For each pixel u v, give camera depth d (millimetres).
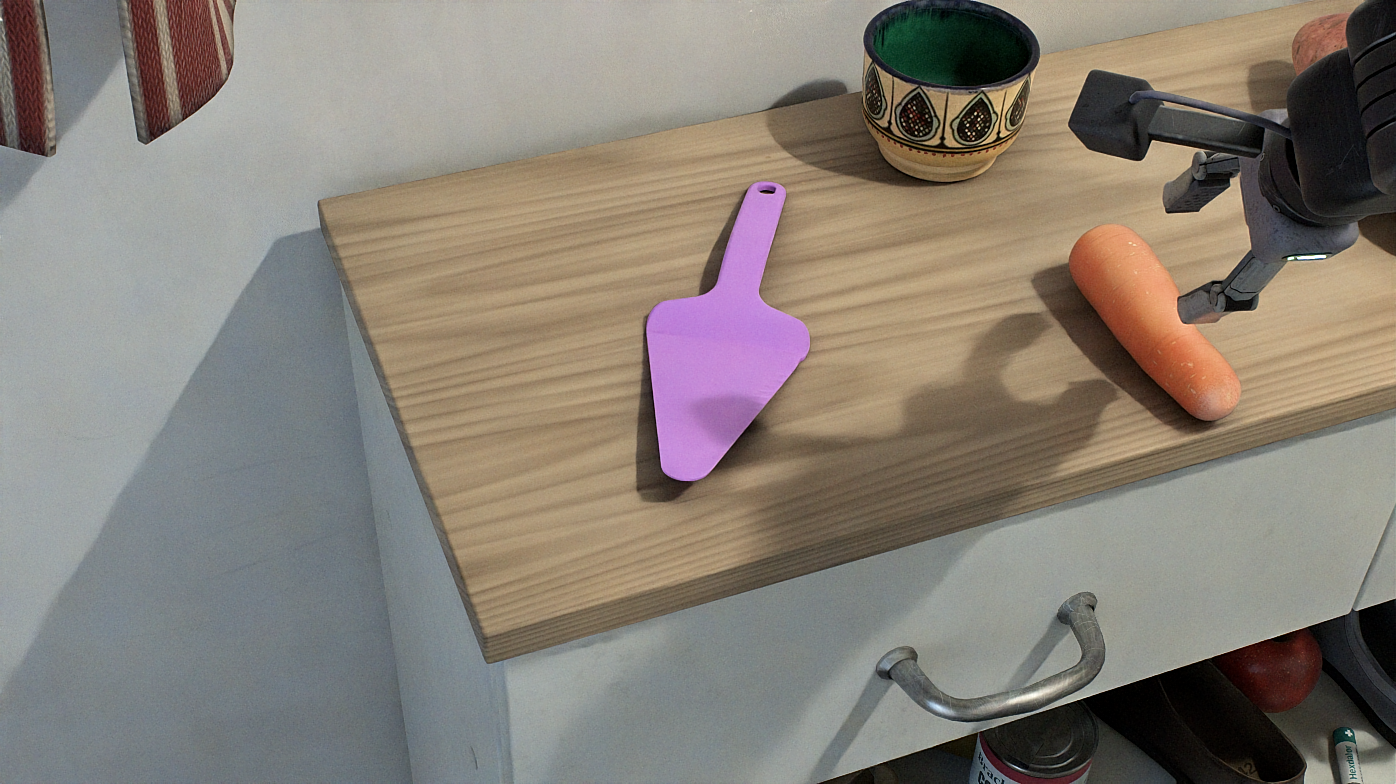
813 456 775
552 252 876
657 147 945
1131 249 826
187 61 670
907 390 808
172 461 1003
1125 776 1234
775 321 828
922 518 754
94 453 979
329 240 889
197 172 888
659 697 775
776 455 775
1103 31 1053
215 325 953
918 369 819
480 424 785
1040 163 942
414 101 908
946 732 884
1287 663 1234
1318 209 609
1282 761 1197
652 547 734
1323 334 845
